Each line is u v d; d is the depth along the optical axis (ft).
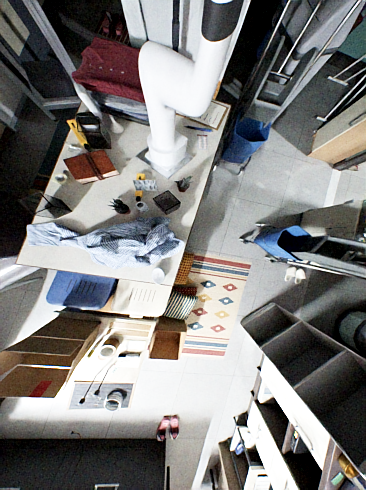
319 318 4.648
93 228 1.525
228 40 0.571
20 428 3.425
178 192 1.663
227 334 4.189
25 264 1.428
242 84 4.490
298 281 4.520
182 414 3.961
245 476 3.549
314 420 2.663
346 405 2.414
